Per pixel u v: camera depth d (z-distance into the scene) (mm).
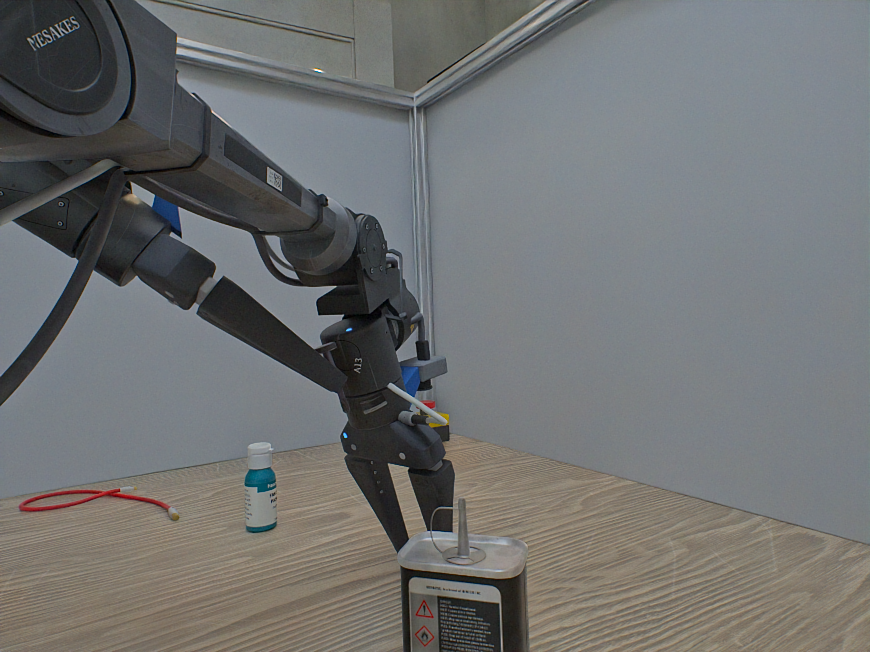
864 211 583
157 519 736
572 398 917
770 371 661
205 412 1018
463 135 1137
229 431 1041
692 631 439
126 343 952
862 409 590
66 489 897
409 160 1257
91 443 925
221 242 1036
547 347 960
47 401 894
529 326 995
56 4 177
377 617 471
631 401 822
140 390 963
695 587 507
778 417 656
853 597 487
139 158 257
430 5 1890
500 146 1044
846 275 597
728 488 708
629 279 817
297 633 453
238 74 1053
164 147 241
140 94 207
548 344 957
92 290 927
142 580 561
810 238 623
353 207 1181
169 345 987
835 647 418
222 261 1037
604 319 857
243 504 781
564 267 921
